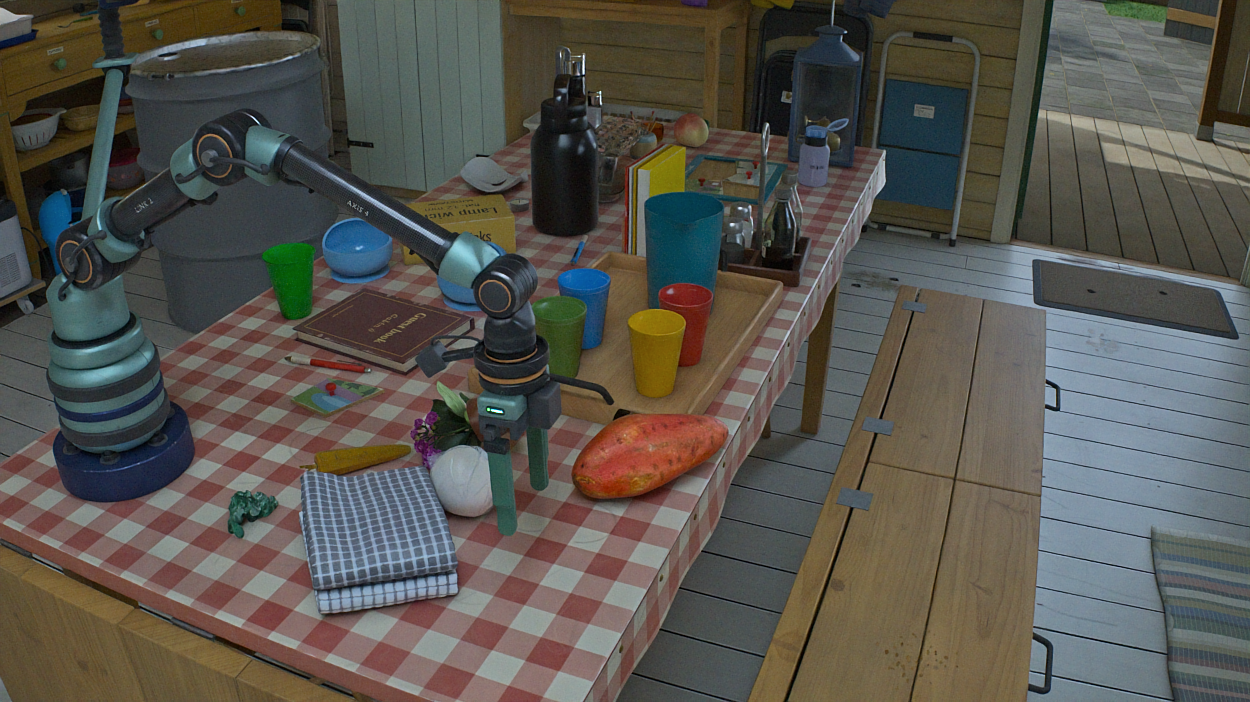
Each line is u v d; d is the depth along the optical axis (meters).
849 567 1.496
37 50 3.292
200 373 1.420
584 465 1.119
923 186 3.792
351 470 1.198
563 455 1.238
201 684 0.984
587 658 0.934
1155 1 10.852
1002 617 1.384
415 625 0.972
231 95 2.805
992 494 1.651
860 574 1.481
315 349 1.484
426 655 0.935
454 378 1.407
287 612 0.983
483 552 1.073
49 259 3.777
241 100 2.838
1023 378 2.002
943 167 3.741
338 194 0.900
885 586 1.455
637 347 1.314
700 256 1.488
